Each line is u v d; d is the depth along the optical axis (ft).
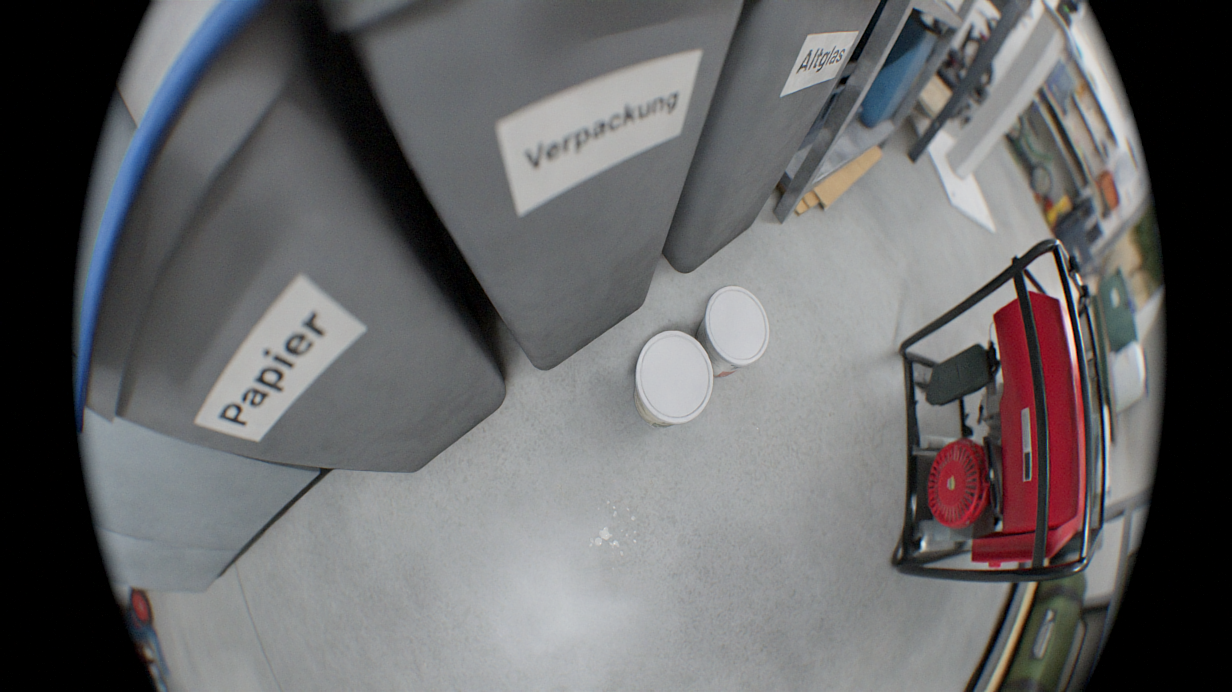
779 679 1.387
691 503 1.689
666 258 2.060
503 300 1.046
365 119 0.633
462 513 1.590
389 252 0.609
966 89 1.693
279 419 0.575
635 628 1.482
